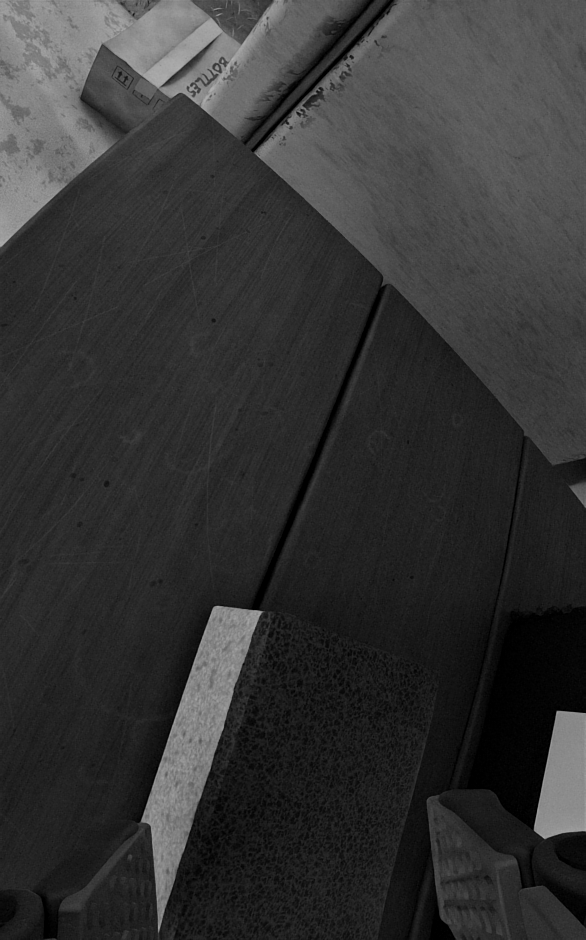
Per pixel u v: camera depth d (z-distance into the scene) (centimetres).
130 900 7.3
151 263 15.7
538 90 31.2
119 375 14.4
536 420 59.8
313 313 19.4
